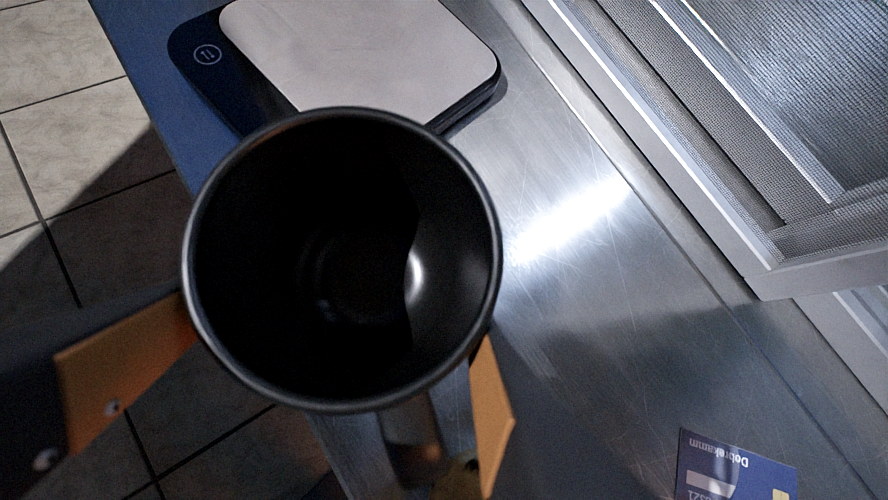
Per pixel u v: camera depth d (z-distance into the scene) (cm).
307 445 96.4
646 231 26.3
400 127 10.1
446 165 10.7
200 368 97.4
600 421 21.5
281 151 10.3
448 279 16.6
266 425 96.1
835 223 22.4
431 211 15.4
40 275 97.1
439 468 9.5
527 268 23.7
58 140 108.6
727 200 25.3
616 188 27.0
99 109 113.7
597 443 6.3
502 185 25.3
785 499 22.0
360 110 9.9
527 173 26.0
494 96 27.6
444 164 10.8
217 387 96.8
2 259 96.6
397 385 9.1
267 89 22.3
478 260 11.3
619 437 21.4
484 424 8.2
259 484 91.9
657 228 26.6
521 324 22.4
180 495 88.5
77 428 6.5
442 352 10.0
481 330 9.3
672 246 26.3
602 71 27.5
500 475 6.8
